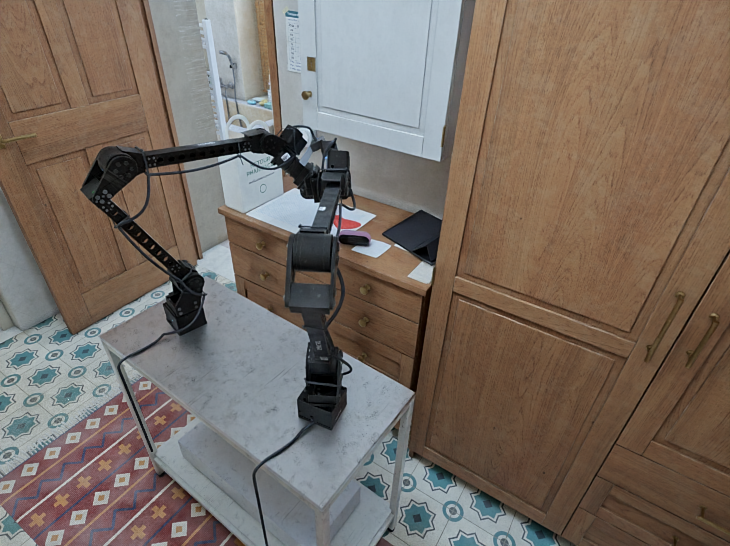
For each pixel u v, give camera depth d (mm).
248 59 4287
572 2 848
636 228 974
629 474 1295
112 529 1629
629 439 1238
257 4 4114
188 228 2802
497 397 1436
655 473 1245
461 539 1643
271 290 1906
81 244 2274
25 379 2167
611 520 1418
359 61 1416
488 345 1354
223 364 1284
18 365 2235
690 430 1131
